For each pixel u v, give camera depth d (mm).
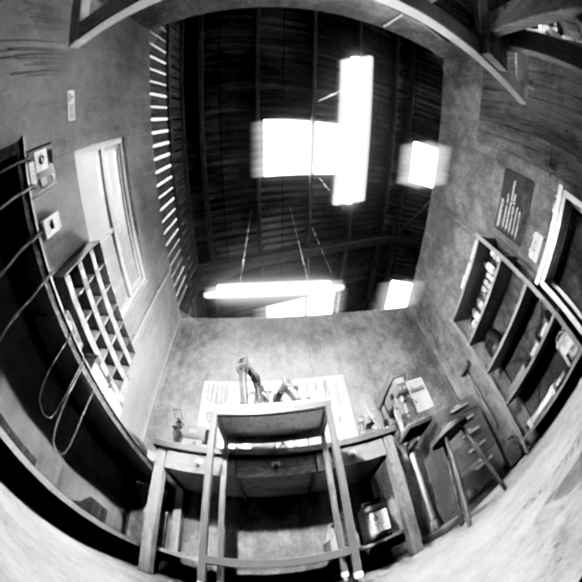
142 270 2306
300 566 1177
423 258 3223
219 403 2366
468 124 1863
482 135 1542
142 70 1737
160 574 829
